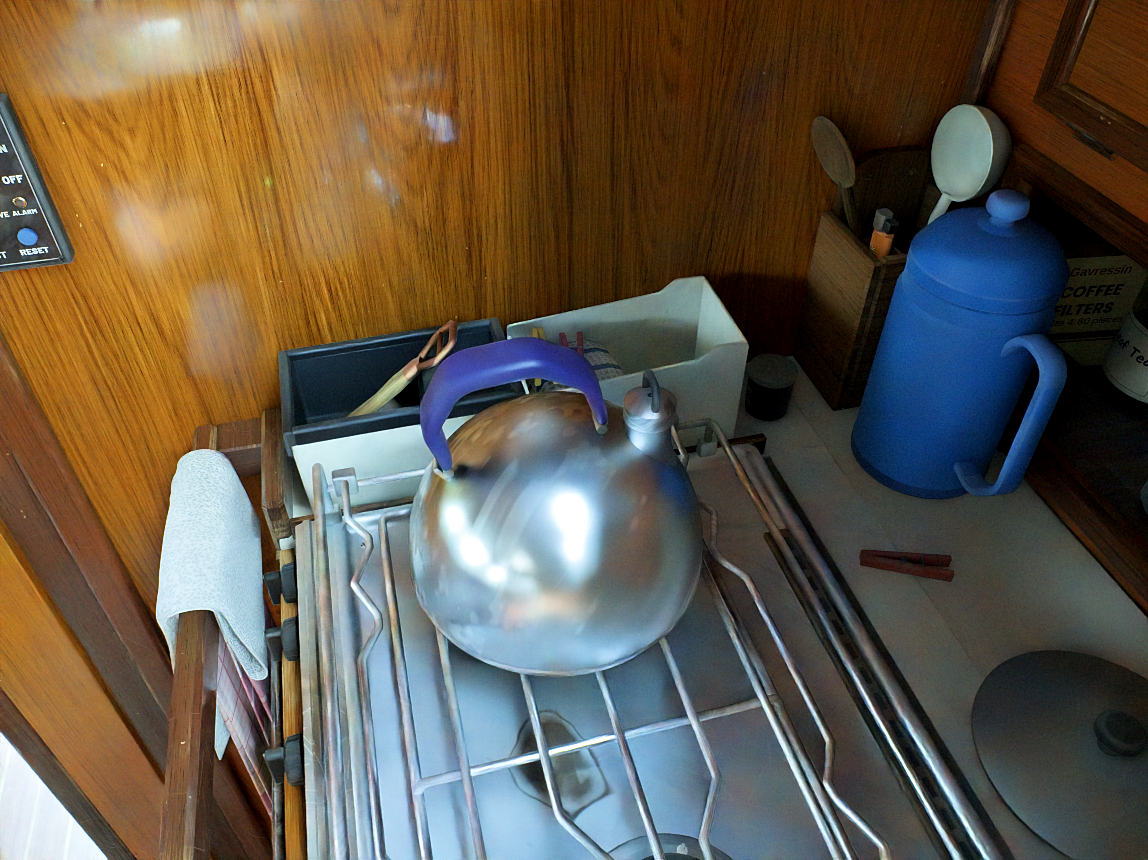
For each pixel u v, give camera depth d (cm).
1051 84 66.8
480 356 51.3
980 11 73.1
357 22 61.7
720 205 79.2
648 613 55.6
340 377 78.9
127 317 72.0
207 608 64.5
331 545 69.5
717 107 72.8
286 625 66.6
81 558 85.2
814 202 81.5
